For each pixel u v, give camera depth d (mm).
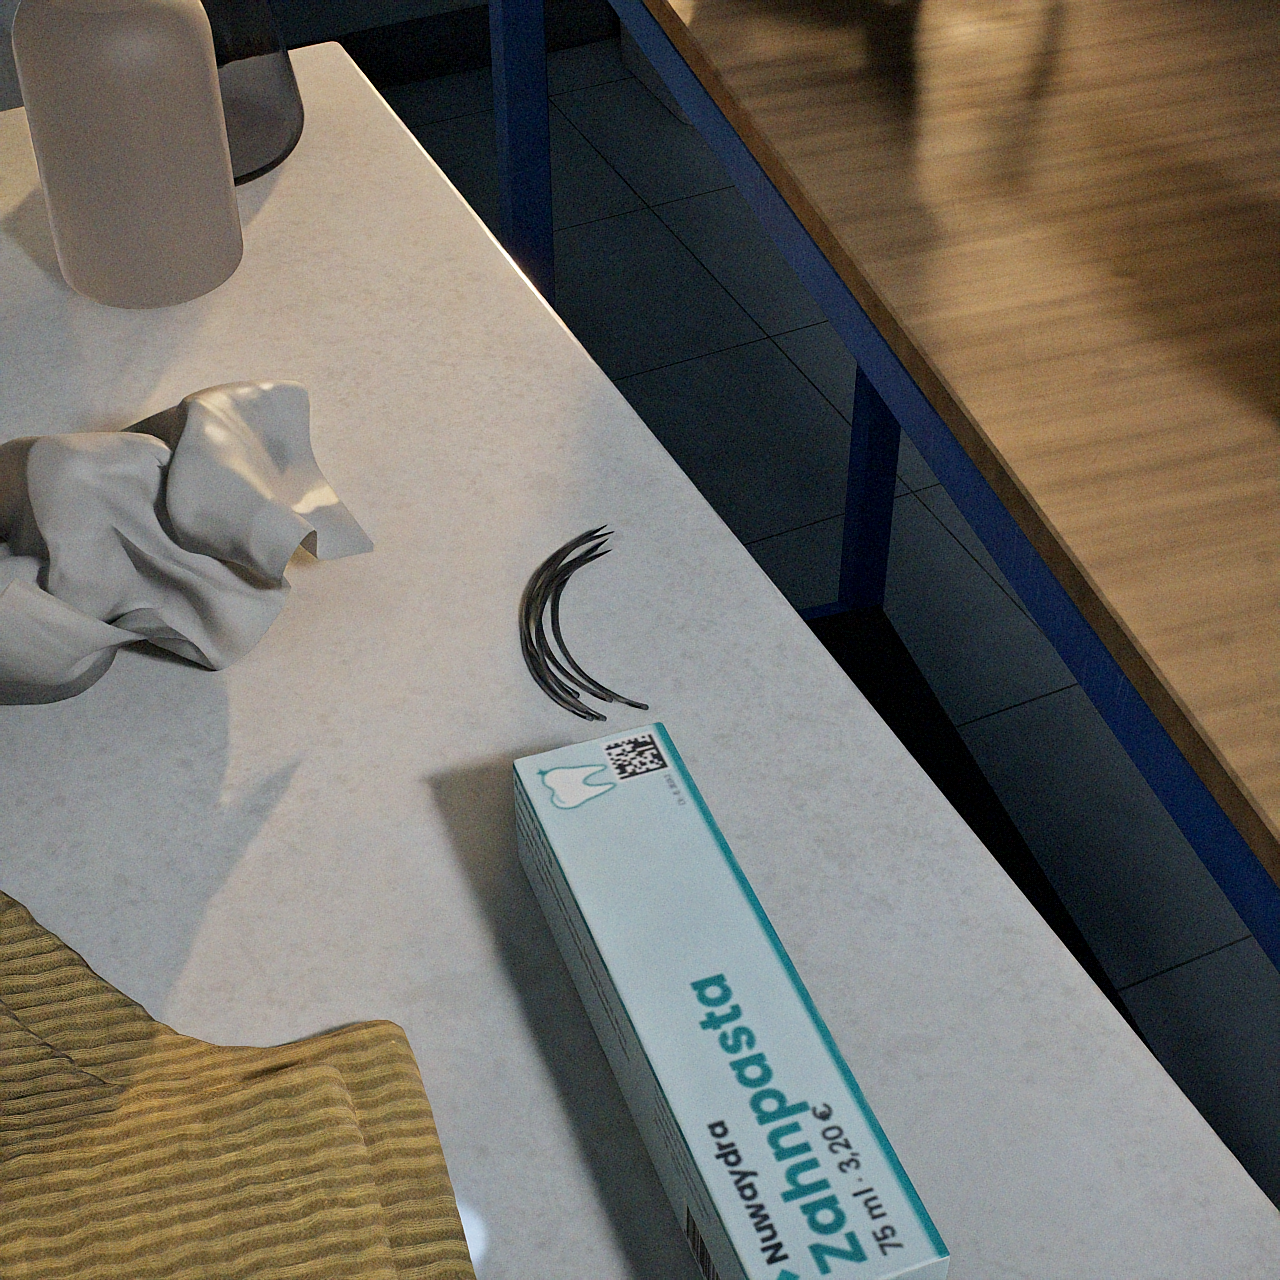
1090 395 727
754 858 569
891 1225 442
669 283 2351
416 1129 496
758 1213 444
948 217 814
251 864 568
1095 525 675
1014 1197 491
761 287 2345
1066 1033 526
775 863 568
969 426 720
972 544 2012
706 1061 473
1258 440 708
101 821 580
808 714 611
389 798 586
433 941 548
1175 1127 505
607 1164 498
